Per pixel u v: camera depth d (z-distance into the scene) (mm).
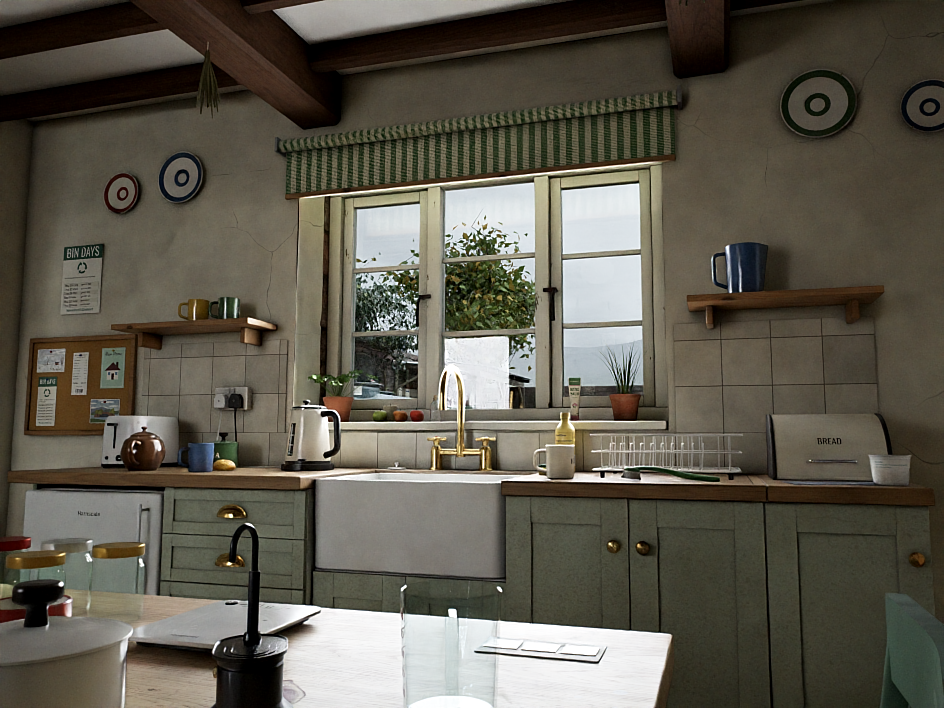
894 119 2447
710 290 2563
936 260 2371
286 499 2295
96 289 3314
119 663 546
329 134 2991
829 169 2490
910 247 2395
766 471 2444
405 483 2210
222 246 3156
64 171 3443
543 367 2957
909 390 2357
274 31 2607
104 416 3222
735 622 1902
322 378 3213
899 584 1799
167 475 2383
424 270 3174
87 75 3072
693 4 2199
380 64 2976
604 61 2754
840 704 1816
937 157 2399
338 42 2795
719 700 1895
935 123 2396
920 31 2452
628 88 2718
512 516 2087
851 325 2414
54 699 499
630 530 1991
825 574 1854
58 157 3465
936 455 2315
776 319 2490
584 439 2625
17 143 3446
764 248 2404
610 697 771
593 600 2009
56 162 3466
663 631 1950
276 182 3107
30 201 3486
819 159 2501
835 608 1840
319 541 2275
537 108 2746
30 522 2568
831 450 2092
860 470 2054
